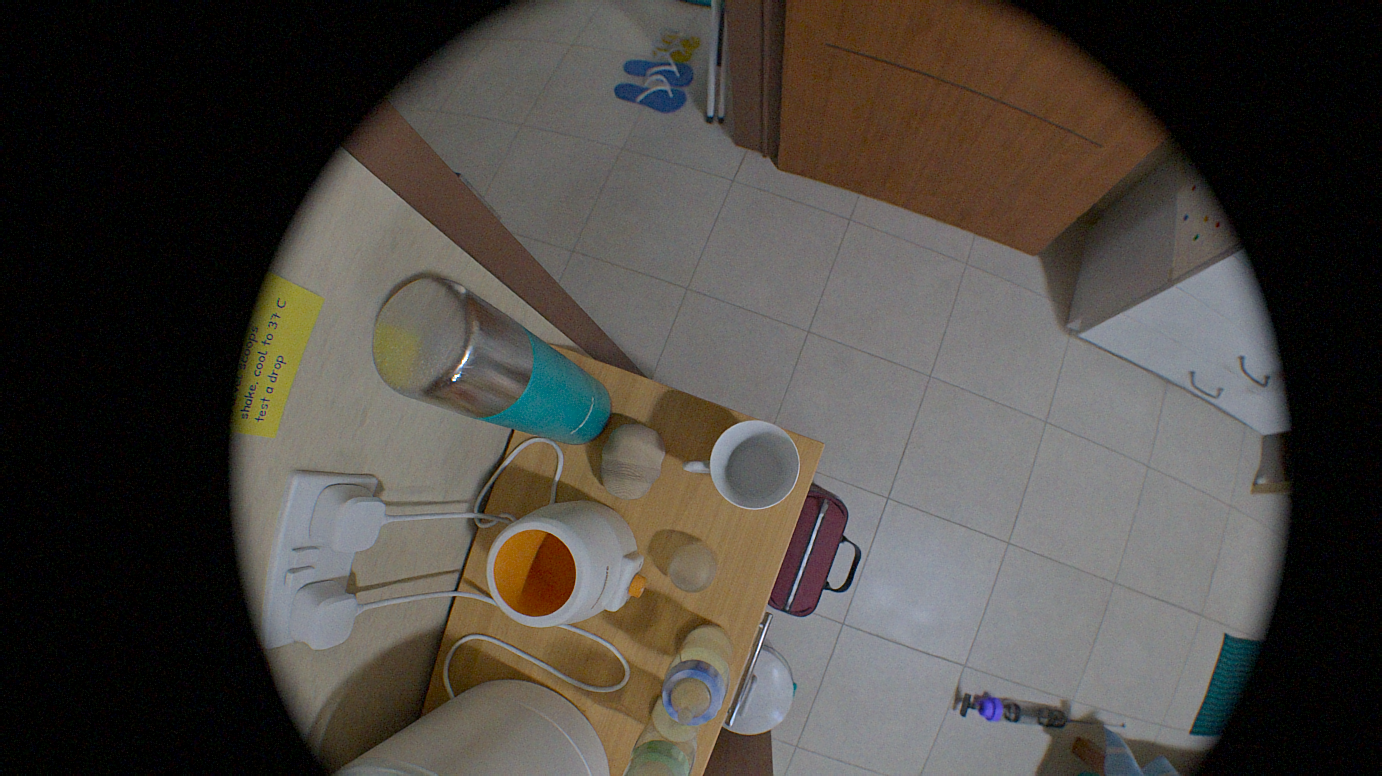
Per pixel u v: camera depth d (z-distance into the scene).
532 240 1.425
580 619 0.453
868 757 1.335
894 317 1.410
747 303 1.412
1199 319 0.999
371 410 0.341
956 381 1.399
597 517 0.473
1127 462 1.386
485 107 1.456
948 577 1.366
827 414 1.393
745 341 1.405
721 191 1.433
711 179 1.436
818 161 1.336
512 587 0.435
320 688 0.354
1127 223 1.197
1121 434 1.391
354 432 0.330
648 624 0.532
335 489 0.310
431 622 0.518
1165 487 1.381
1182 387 1.400
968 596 1.363
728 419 0.545
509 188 1.436
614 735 0.524
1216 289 0.873
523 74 1.464
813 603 1.102
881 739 1.338
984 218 1.332
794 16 0.880
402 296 0.273
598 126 1.448
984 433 1.390
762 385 1.398
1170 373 1.284
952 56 0.858
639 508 0.540
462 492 0.504
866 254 1.422
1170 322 1.069
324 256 0.251
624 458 0.484
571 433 0.474
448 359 0.270
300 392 0.270
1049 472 1.384
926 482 1.382
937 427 1.391
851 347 1.405
